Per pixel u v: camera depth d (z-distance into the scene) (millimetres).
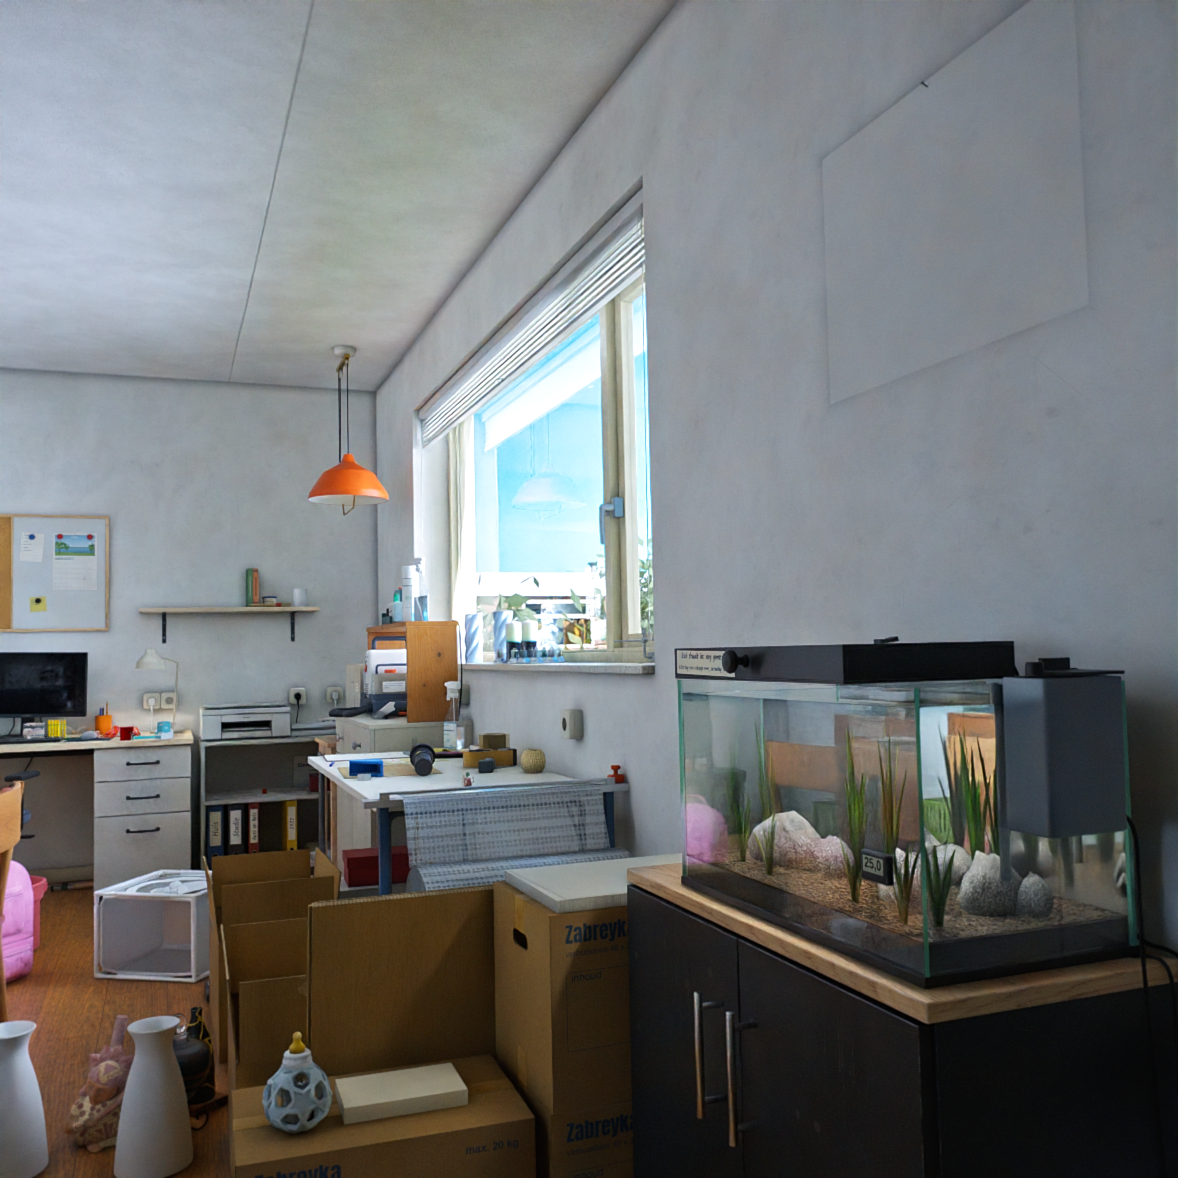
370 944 2111
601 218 3058
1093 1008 1222
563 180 3336
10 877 3914
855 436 1919
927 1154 1138
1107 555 1404
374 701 4664
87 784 5693
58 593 5688
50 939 4454
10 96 2958
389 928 2122
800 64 2086
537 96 3018
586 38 2738
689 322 2530
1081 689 1197
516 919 2047
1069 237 1464
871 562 1875
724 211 2371
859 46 1908
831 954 1325
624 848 2890
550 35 2721
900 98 1801
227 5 2567
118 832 5112
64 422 5758
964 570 1656
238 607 5800
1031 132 1528
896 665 1352
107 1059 2587
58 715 5517
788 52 2127
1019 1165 1174
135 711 5795
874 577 1867
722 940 1547
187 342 5282
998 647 1409
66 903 5114
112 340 5223
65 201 3638
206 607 5744
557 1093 1871
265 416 6123
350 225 3893
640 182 2828
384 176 3501
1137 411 1361
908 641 1782
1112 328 1397
